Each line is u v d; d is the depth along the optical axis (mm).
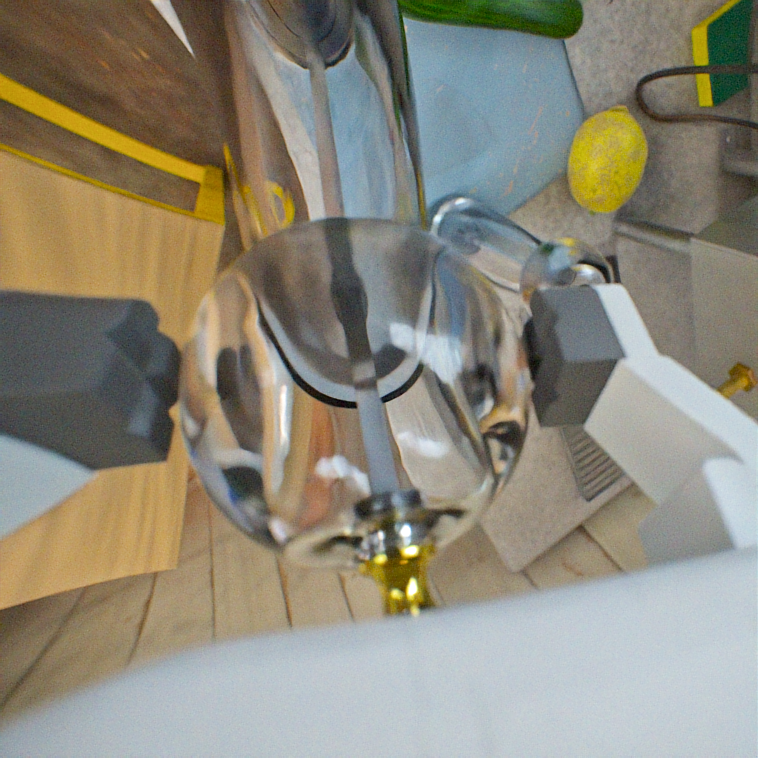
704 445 60
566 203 484
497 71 386
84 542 506
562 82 419
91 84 863
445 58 360
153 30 867
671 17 445
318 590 858
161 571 1011
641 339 68
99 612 979
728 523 51
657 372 64
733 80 492
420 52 349
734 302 405
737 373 442
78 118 779
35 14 836
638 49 443
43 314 53
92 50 855
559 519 743
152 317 60
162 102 894
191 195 967
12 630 1022
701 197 582
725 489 53
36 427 51
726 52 471
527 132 426
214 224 434
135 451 58
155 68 878
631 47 438
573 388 69
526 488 664
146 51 870
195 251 435
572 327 67
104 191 388
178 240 423
